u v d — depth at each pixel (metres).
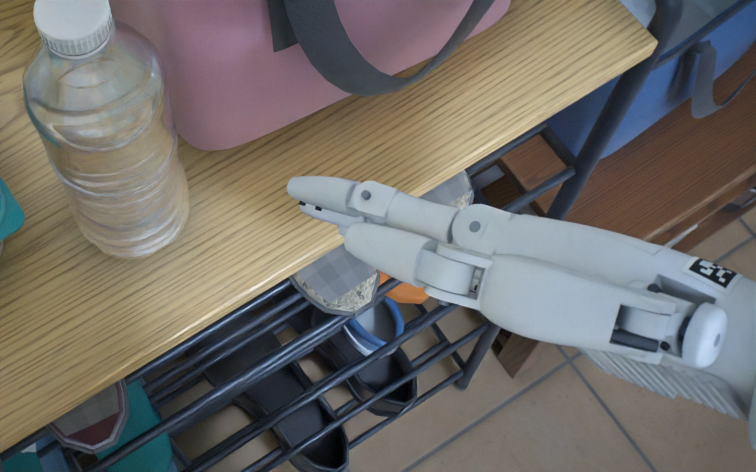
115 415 0.775
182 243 0.630
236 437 1.181
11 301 0.617
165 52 0.566
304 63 0.582
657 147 1.114
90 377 0.598
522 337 1.356
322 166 0.648
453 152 0.650
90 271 0.624
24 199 0.643
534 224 0.348
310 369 1.485
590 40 0.680
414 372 1.206
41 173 0.650
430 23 0.618
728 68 1.150
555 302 0.288
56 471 1.110
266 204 0.639
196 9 0.517
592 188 1.096
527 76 0.670
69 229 0.635
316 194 0.403
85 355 0.603
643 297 0.293
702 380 0.318
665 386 0.357
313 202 0.407
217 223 0.634
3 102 0.671
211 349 1.016
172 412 1.465
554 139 0.884
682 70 0.969
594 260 0.331
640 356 0.293
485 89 0.667
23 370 0.601
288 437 1.302
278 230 0.632
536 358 1.432
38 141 0.659
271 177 0.646
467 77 0.671
